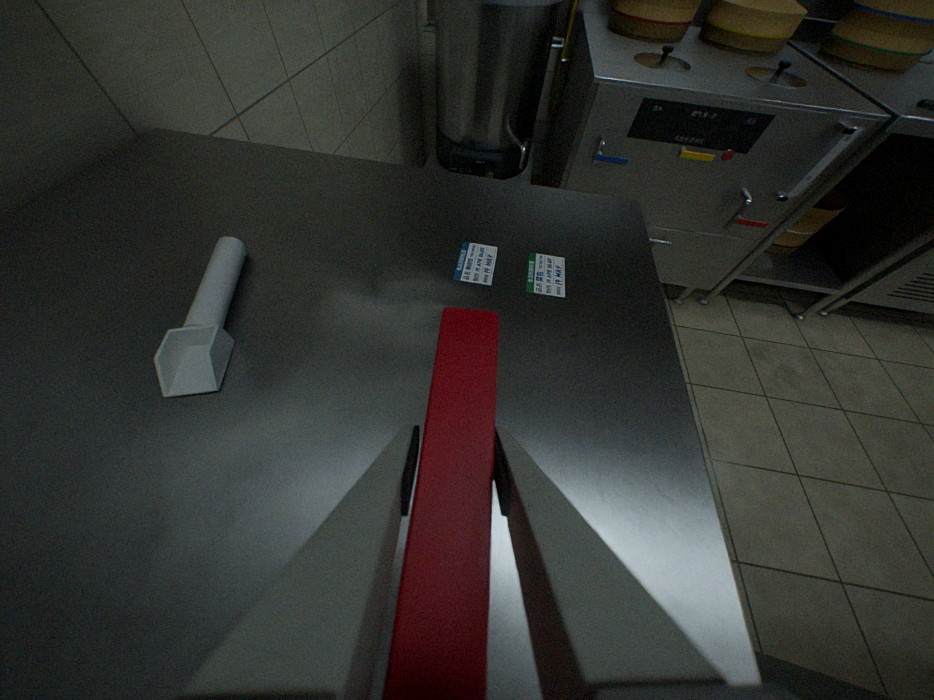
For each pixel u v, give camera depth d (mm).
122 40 401
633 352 276
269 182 386
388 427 225
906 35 954
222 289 262
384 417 229
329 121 868
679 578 186
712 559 192
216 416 222
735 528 966
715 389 1239
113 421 216
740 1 999
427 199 386
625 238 367
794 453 1112
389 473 82
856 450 1133
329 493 200
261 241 326
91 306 268
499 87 1104
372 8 990
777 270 1363
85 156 385
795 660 804
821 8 1161
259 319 271
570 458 221
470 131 1231
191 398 228
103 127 397
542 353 269
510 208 386
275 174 396
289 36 674
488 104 1146
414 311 286
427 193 394
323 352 257
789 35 1022
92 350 245
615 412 243
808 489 1045
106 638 157
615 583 53
